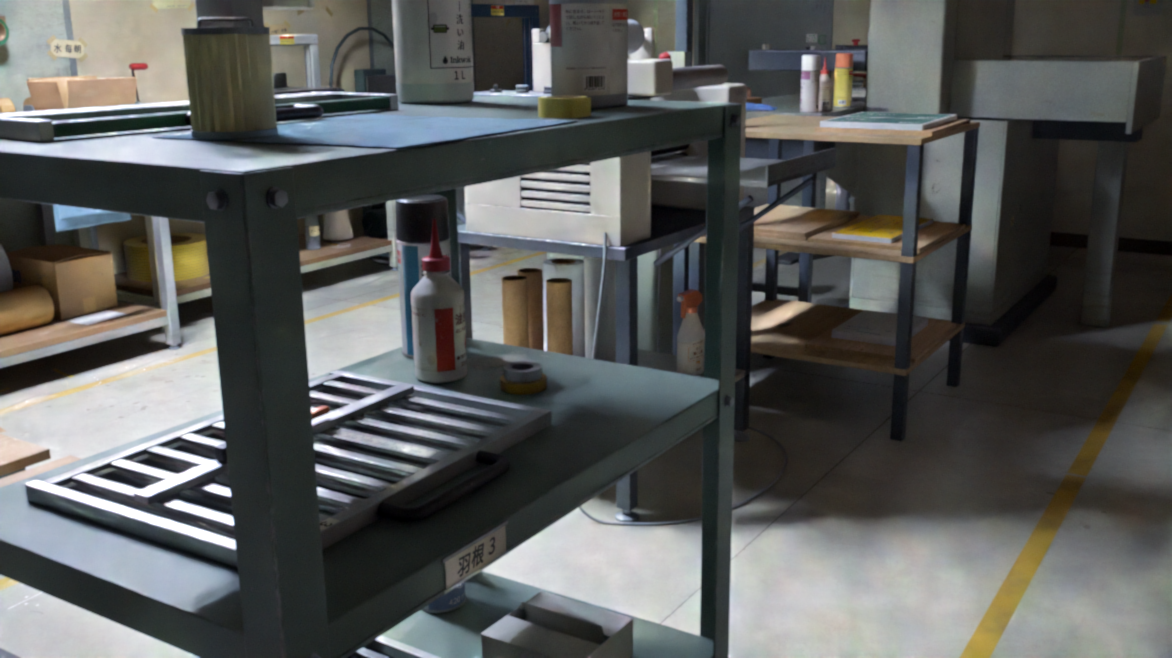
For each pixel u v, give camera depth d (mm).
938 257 4370
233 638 790
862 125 3296
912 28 4206
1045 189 4886
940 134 3260
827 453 3246
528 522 996
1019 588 2457
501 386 1303
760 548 2659
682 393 1286
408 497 994
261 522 739
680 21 3406
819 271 5652
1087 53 5952
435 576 892
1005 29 4923
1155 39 5771
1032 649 2218
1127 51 5850
